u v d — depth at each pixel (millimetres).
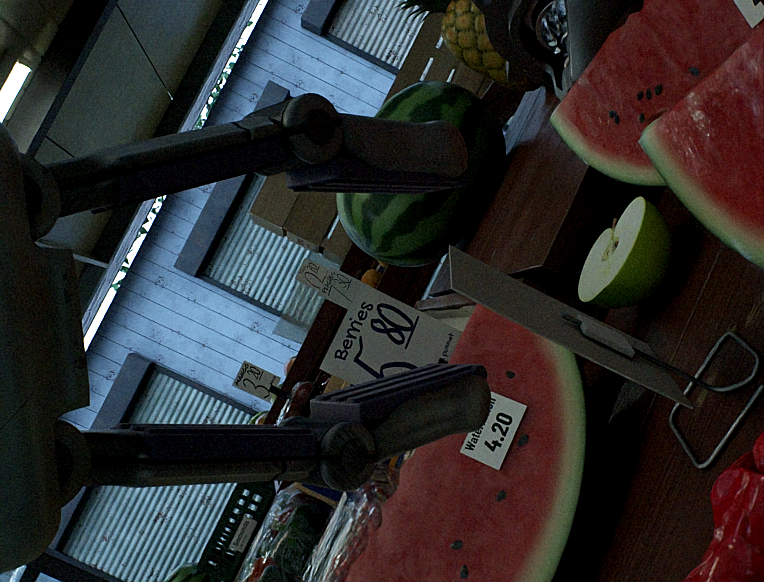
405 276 2189
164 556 6733
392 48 7129
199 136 122
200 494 6792
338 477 134
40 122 2739
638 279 517
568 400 475
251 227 6927
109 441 112
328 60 7092
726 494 301
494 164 1073
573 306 713
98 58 3209
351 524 670
